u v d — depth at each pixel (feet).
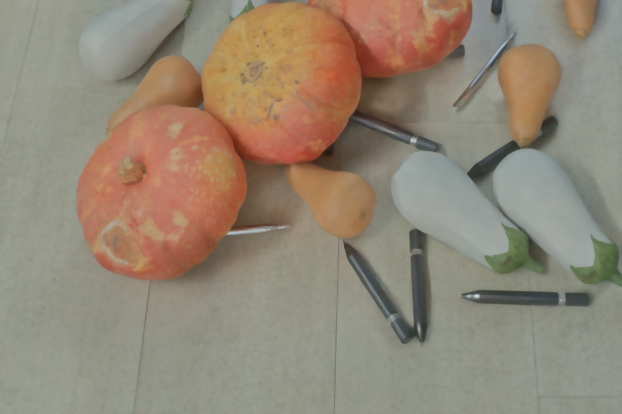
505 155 3.673
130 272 3.321
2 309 3.508
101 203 3.344
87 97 3.984
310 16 3.487
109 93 3.987
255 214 3.649
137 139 3.382
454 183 3.384
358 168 3.725
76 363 3.383
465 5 3.713
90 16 4.213
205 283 3.514
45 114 3.953
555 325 3.346
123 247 3.291
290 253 3.555
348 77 3.454
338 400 3.258
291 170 3.621
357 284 3.475
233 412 3.258
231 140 3.466
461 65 3.948
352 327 3.391
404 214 3.471
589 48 3.955
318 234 3.589
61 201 3.732
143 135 3.379
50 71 4.068
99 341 3.421
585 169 3.660
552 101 3.830
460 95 3.839
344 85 3.435
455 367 3.291
